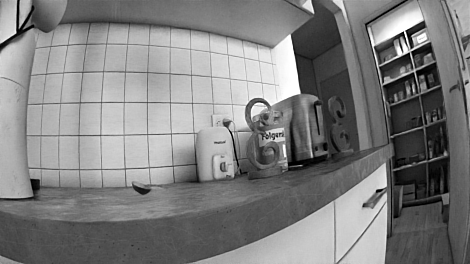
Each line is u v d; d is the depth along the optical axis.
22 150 0.163
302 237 0.283
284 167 0.565
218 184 0.468
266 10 0.832
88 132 0.594
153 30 0.791
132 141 0.685
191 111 0.831
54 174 0.488
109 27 0.684
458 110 0.584
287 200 0.225
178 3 0.717
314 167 0.457
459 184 0.583
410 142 2.158
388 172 1.621
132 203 0.235
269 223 0.207
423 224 1.254
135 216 0.155
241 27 0.936
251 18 0.878
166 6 0.715
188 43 0.871
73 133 0.558
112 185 0.617
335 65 3.566
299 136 0.626
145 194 0.357
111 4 0.604
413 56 1.999
